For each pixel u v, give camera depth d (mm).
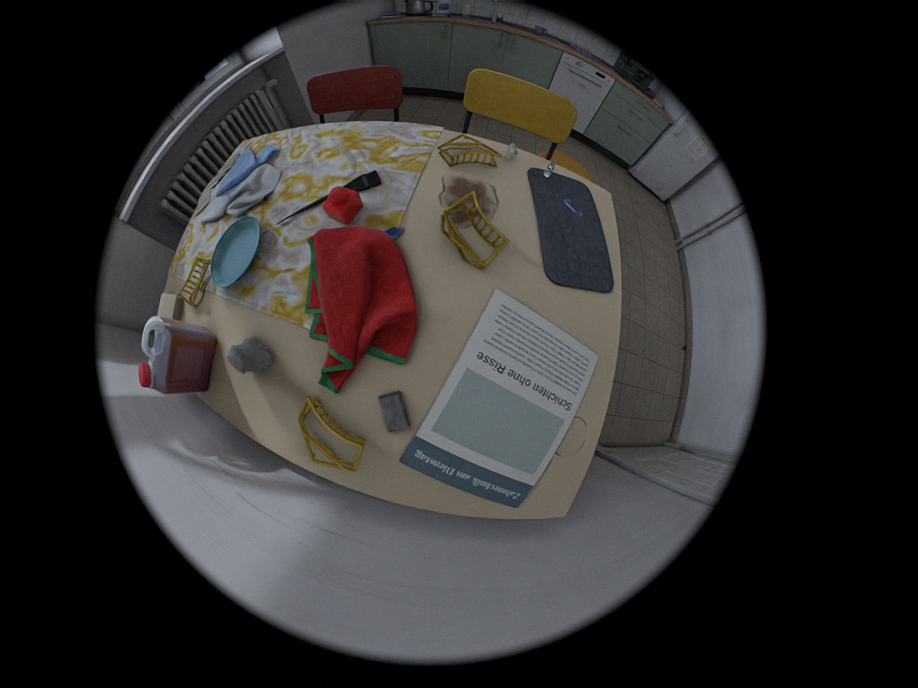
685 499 205
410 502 278
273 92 595
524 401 298
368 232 309
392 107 543
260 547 116
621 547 161
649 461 659
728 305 587
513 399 299
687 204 947
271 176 348
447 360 310
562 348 309
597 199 359
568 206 345
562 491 279
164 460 115
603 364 310
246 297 318
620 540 183
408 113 1318
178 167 356
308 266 326
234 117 452
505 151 369
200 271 327
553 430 292
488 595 129
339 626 54
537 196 347
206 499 126
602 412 299
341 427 294
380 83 442
